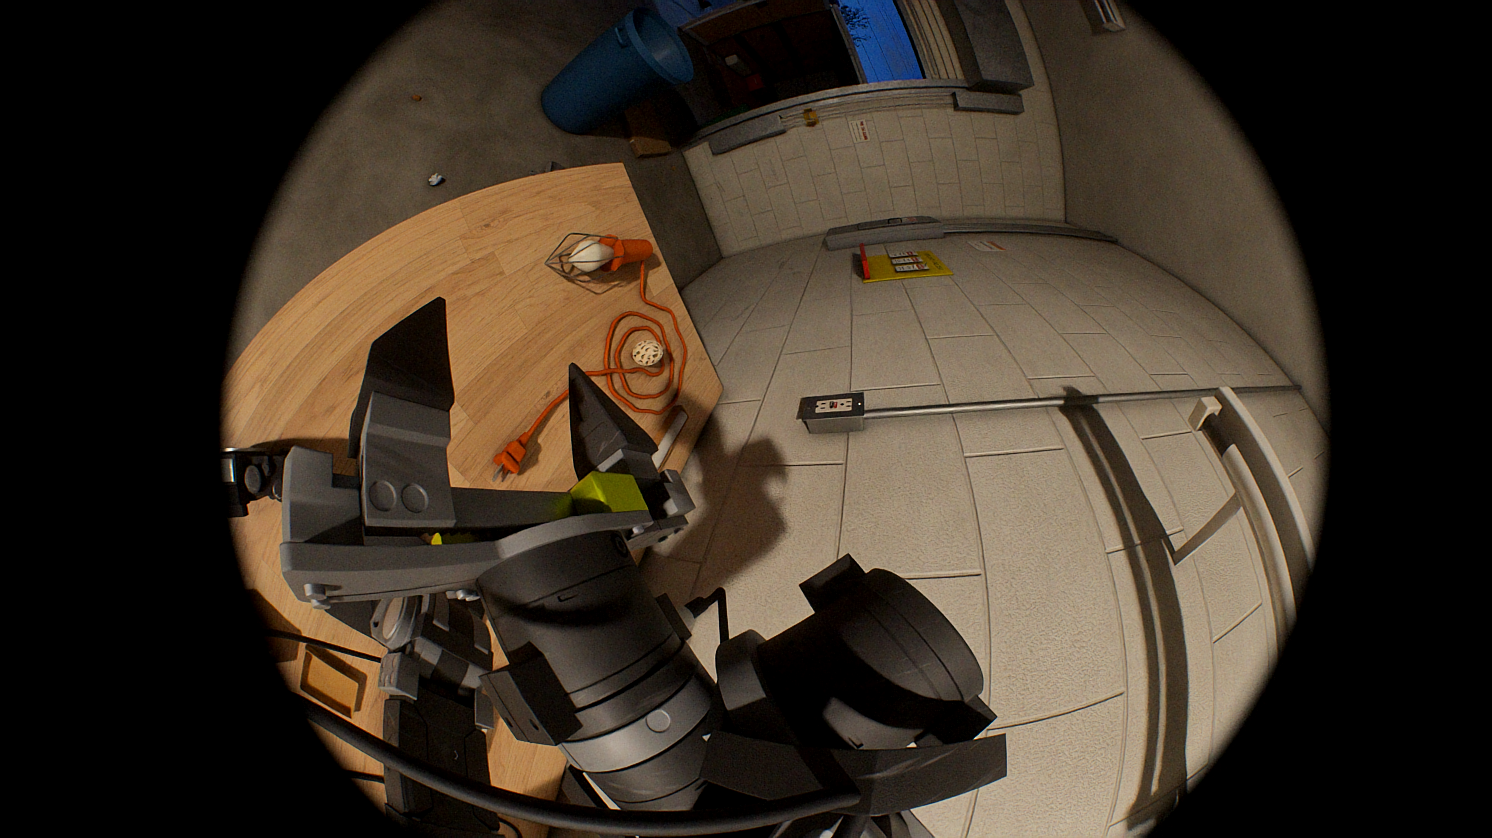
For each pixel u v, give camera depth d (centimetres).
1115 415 37.9
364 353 10.8
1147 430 32.1
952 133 146.1
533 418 31.6
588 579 6.3
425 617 7.9
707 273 228.9
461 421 22.3
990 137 136.4
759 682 5.5
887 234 160.0
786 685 5.7
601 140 117.8
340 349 8.0
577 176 33.4
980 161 155.0
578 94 71.2
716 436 68.2
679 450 60.9
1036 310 70.6
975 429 48.8
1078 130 82.4
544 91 66.1
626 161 141.5
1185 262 49.8
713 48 220.1
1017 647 23.1
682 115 190.6
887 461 50.2
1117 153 61.3
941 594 32.0
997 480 40.4
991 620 27.0
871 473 49.4
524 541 5.7
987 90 104.4
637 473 12.2
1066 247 109.6
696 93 206.7
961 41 72.3
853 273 128.7
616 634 5.9
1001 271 97.1
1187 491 20.6
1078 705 13.7
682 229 207.5
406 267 13.6
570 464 36.7
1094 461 34.6
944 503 41.2
